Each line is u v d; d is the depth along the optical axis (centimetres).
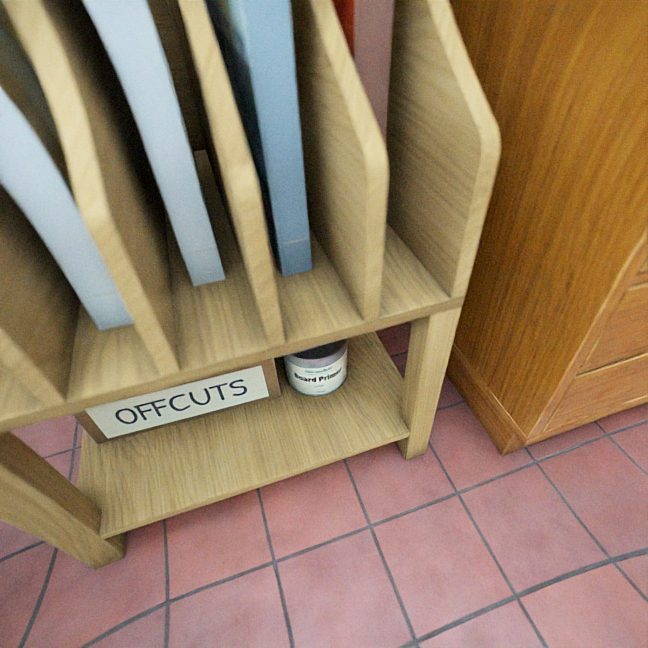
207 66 31.6
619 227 38.3
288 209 44.2
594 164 39.1
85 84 32.5
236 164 30.0
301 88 43.8
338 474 69.4
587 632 54.2
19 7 30.2
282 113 37.6
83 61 35.0
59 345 39.3
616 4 36.1
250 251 33.5
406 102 44.2
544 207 46.3
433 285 47.7
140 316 34.2
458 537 61.6
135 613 56.5
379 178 32.9
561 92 40.7
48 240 36.4
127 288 32.1
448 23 36.3
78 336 43.7
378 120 44.1
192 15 32.5
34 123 32.1
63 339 40.5
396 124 47.7
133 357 41.3
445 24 36.3
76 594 58.7
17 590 60.2
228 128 30.6
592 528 62.0
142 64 33.6
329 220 46.6
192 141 77.3
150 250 40.8
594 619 55.0
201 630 54.7
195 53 32.3
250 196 30.5
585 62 38.2
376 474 69.2
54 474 48.3
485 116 34.6
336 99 34.7
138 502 58.1
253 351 41.4
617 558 59.5
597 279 42.0
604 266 40.8
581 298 44.6
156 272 40.9
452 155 38.8
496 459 70.3
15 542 64.2
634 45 35.1
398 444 72.2
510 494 65.9
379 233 36.5
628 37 35.4
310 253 48.9
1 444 41.3
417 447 68.9
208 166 73.4
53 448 74.7
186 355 41.2
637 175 35.8
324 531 63.0
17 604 59.2
